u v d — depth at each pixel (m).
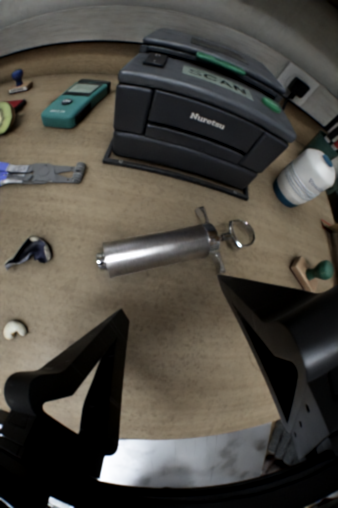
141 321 0.191
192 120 0.158
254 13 0.098
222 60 0.129
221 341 0.205
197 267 0.219
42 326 0.166
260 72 0.141
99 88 0.227
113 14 0.120
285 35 0.124
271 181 0.293
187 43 0.121
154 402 0.173
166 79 0.117
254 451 0.230
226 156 0.198
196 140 0.184
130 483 0.175
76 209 0.201
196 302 0.209
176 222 0.226
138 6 0.113
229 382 0.196
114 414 0.071
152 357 0.185
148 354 0.185
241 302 0.064
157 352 0.187
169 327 0.196
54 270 0.182
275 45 0.161
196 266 0.219
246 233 0.248
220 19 0.137
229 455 0.221
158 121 0.164
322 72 0.169
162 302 0.201
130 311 0.191
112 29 0.158
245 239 0.245
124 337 0.103
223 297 0.218
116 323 0.101
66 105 0.203
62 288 0.180
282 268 0.251
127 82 0.120
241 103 0.129
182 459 0.207
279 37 0.136
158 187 0.232
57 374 0.056
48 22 0.097
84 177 0.213
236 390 0.195
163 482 0.186
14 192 0.187
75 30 0.142
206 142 0.184
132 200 0.220
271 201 0.278
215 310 0.212
